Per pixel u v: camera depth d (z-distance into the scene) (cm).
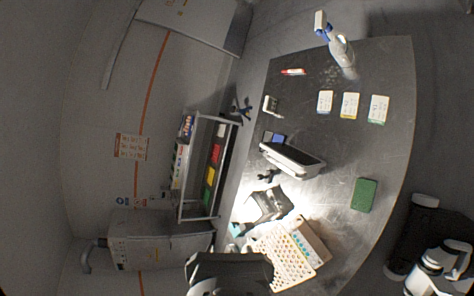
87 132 169.4
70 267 100.3
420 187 50.4
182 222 241.3
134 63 190.2
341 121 42.8
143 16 166.6
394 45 25.6
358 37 95.6
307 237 43.9
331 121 46.0
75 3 74.3
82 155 168.7
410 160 60.3
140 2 156.7
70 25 89.1
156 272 188.4
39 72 68.4
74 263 112.3
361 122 36.9
